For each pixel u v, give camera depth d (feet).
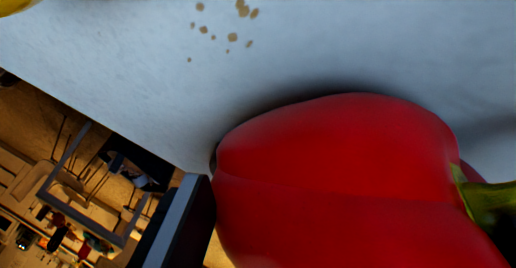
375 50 0.330
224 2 0.376
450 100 0.331
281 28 0.365
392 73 0.340
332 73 0.377
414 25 0.294
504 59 0.279
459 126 0.349
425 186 0.240
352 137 0.276
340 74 0.373
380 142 0.263
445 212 0.229
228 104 0.519
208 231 0.358
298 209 0.283
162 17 0.444
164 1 0.420
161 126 0.693
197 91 0.534
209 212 0.363
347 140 0.277
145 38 0.496
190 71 0.503
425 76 0.325
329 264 0.244
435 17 0.281
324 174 0.280
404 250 0.218
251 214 0.321
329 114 0.304
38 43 0.681
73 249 16.309
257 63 0.423
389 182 0.249
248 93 0.476
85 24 0.546
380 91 0.364
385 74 0.345
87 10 0.514
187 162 0.768
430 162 0.247
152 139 0.766
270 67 0.417
